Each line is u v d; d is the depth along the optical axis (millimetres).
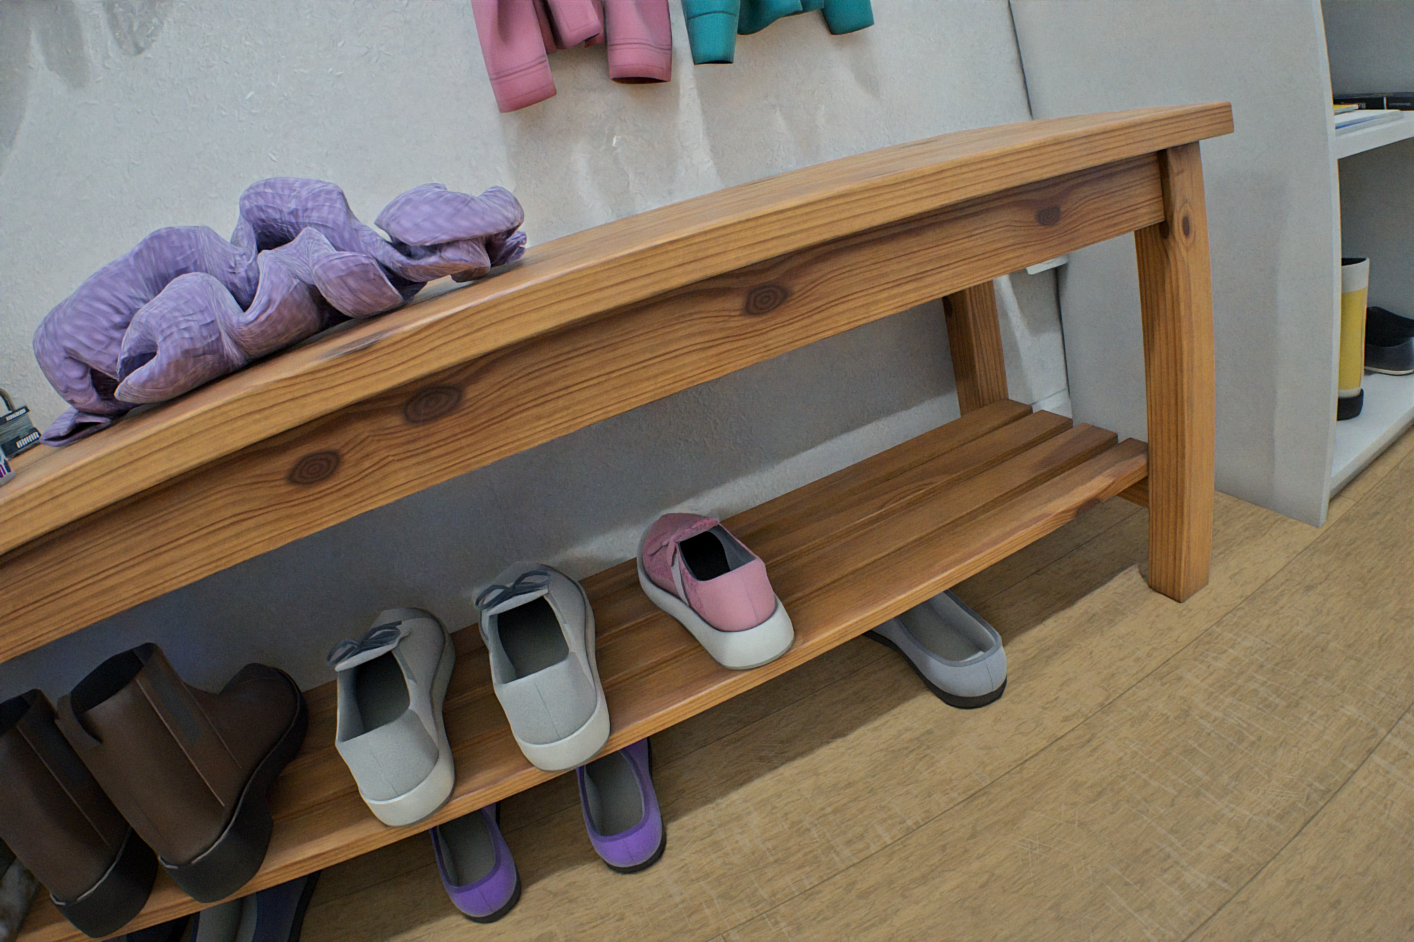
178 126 535
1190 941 361
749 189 583
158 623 635
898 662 691
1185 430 572
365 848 448
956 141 578
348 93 585
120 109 509
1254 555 664
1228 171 624
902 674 674
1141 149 454
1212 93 603
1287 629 561
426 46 598
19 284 510
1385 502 657
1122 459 645
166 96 523
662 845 549
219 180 562
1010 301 910
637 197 708
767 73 720
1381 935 306
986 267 460
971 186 411
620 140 687
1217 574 659
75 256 527
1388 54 757
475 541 741
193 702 440
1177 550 624
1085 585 712
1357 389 723
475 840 589
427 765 451
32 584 299
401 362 325
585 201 691
